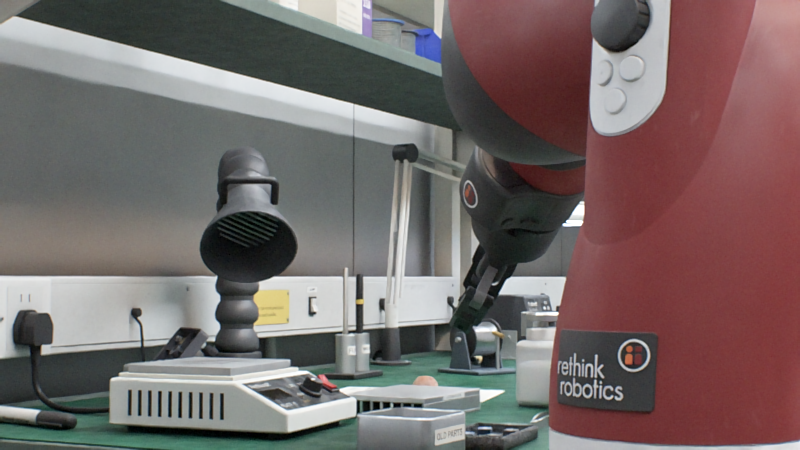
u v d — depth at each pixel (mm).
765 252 601
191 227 1849
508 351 2256
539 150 813
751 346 596
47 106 1581
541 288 2956
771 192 606
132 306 1599
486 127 821
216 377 1160
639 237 615
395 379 1800
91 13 1420
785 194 607
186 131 1843
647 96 622
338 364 1812
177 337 1404
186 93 1845
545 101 773
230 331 1668
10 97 1523
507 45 783
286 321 1929
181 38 1568
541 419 1219
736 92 623
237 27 1499
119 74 1709
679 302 600
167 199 1799
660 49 623
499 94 796
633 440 601
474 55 806
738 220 603
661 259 607
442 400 1302
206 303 1744
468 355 1906
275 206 2059
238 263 1432
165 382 1170
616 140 629
